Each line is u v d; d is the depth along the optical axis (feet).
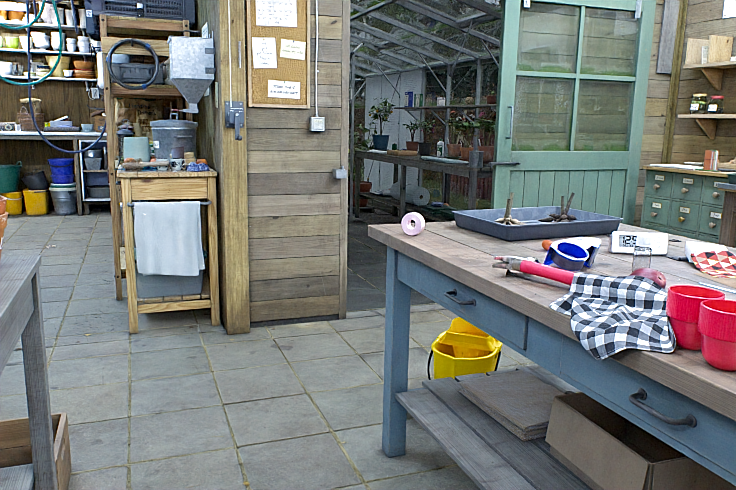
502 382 6.867
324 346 10.525
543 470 5.435
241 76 10.240
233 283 10.836
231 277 10.804
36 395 5.016
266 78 10.642
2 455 6.447
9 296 3.892
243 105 10.337
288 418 7.968
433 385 7.146
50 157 24.669
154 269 10.637
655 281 3.966
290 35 10.648
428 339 10.977
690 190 11.909
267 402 8.409
